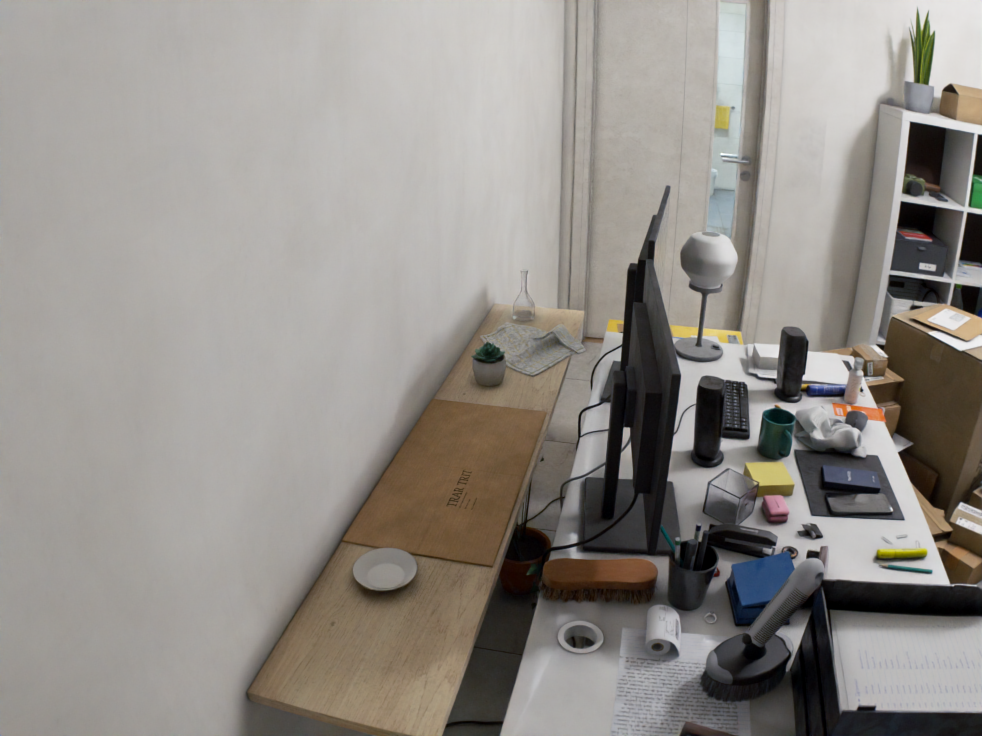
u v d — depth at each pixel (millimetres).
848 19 2952
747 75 3294
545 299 3471
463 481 1455
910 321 2394
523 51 2429
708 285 2039
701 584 1164
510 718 1002
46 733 552
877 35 2944
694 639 1137
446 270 1793
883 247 3044
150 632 735
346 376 1254
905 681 832
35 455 558
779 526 1403
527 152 2677
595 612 1207
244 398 925
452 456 1538
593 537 1334
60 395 588
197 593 834
